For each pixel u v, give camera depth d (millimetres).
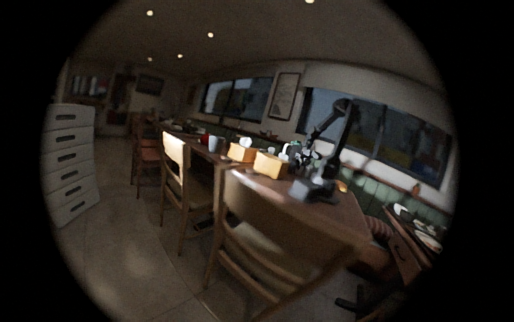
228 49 1590
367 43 606
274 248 497
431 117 461
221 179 353
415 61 357
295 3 543
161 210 825
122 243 531
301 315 414
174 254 674
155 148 1322
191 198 690
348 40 713
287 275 250
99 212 607
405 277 137
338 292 553
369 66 875
